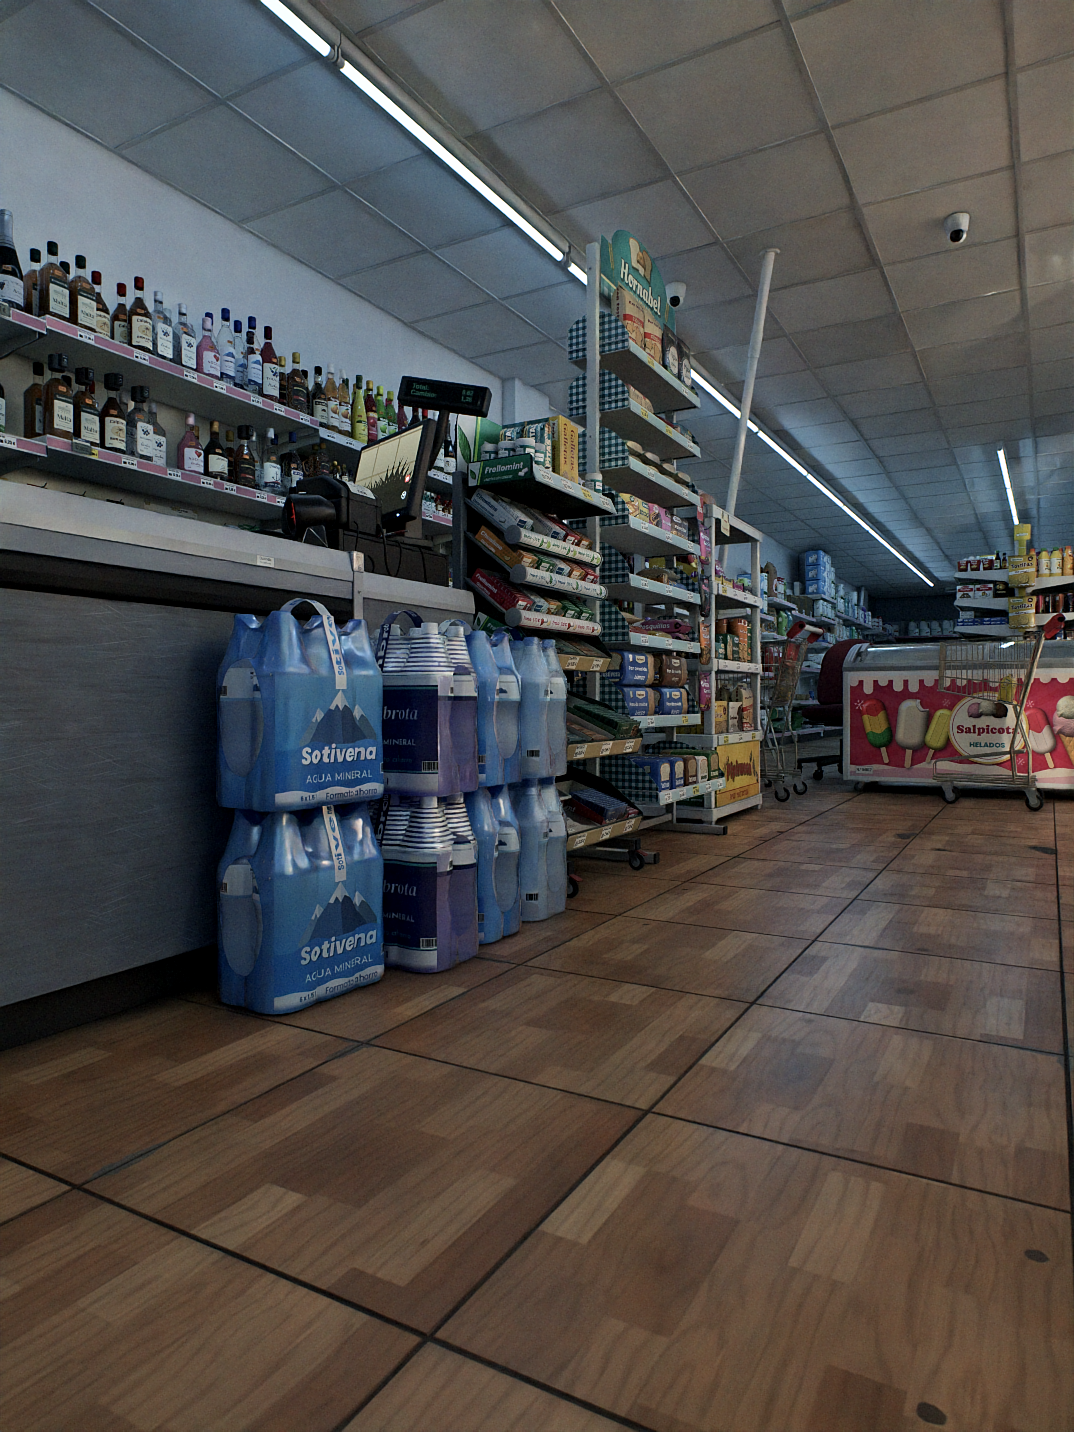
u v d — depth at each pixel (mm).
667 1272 793
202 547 1530
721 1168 969
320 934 1496
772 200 3767
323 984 1498
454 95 3111
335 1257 815
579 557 2632
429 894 1652
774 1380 667
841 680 6077
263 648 1580
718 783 3264
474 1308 746
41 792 1295
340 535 1943
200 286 3782
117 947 1401
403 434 2216
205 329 3414
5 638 1250
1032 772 4498
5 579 1231
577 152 3437
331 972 1510
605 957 1765
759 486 8809
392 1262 808
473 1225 864
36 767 1288
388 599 1996
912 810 4108
